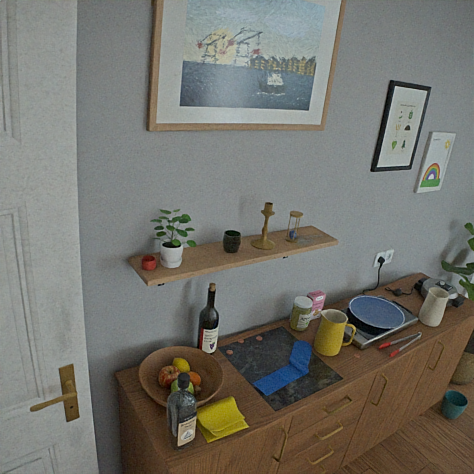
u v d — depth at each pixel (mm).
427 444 2315
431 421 2486
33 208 860
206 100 1235
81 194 1156
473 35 1875
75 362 1088
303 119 1476
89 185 1159
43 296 955
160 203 1313
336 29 1389
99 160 1145
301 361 1622
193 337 1642
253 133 1399
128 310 1413
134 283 1381
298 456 1597
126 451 1572
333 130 1602
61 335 1028
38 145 815
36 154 820
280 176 1547
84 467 1270
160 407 1336
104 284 1318
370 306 1957
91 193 1172
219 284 1601
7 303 911
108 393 1515
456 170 2284
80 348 1081
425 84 1810
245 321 1776
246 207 1517
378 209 1988
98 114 1090
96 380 1458
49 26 735
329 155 1646
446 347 2057
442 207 2359
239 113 1319
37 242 895
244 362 1587
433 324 1925
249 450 1354
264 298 1782
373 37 1518
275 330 1795
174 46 1111
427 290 2125
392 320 1864
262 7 1203
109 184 1191
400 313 1905
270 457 1462
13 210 843
